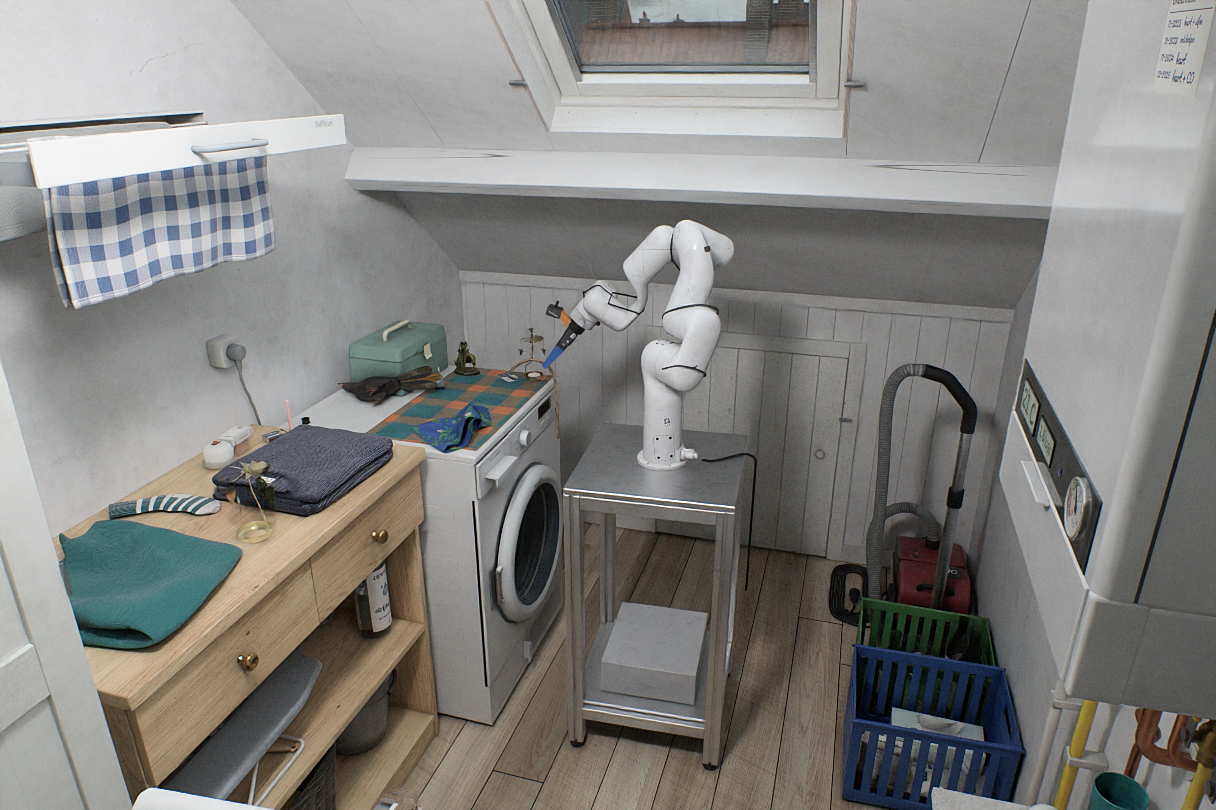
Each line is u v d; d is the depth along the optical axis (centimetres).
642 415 314.8
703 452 214.1
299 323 225.9
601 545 243.1
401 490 191.2
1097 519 66.2
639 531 331.5
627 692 222.1
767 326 288.3
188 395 189.5
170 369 183.5
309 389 233.4
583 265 290.7
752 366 293.6
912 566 269.4
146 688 120.9
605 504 194.8
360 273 251.6
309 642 207.1
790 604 285.5
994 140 186.0
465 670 225.8
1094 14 83.2
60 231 116.7
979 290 254.3
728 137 203.8
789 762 219.6
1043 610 78.8
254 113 200.0
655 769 217.6
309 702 187.1
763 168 207.7
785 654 260.8
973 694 218.0
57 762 104.5
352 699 188.2
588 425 323.3
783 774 215.8
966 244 230.4
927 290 260.8
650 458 205.8
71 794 107.0
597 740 227.2
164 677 124.2
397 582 211.8
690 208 240.0
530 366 321.5
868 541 281.4
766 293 282.8
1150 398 59.3
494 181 226.0
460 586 215.5
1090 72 82.8
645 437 205.5
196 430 193.1
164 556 145.5
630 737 228.3
